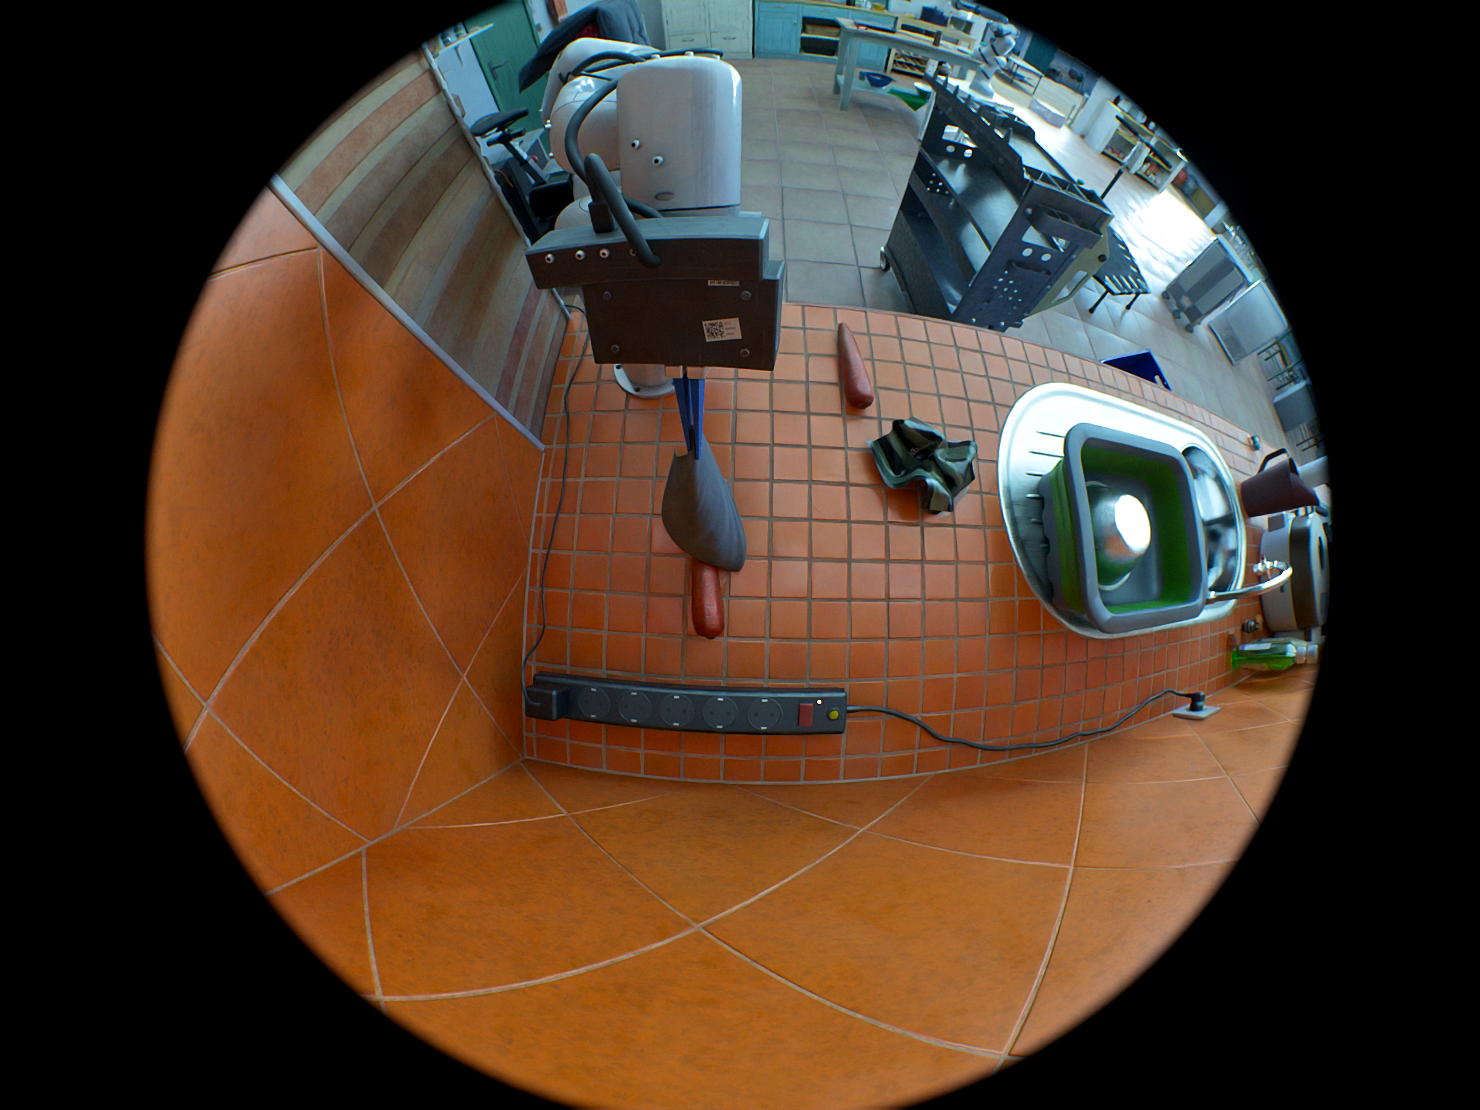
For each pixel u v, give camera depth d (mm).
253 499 139
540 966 140
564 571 552
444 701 347
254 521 140
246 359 112
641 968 158
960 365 606
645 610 542
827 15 1743
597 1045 88
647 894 243
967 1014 95
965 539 554
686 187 178
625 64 181
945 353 609
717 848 326
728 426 586
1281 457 592
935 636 531
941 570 547
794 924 211
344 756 199
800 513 563
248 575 135
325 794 167
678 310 248
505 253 399
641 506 566
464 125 221
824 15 1748
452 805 315
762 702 480
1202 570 412
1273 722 228
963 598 540
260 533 146
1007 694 513
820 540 556
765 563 551
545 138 1787
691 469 380
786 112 2097
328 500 209
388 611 279
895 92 1908
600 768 504
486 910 178
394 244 220
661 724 476
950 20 1451
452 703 361
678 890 253
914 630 533
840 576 547
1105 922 121
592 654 532
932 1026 94
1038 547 554
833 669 526
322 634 201
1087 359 616
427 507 334
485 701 426
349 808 187
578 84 181
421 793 281
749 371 601
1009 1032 70
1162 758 329
